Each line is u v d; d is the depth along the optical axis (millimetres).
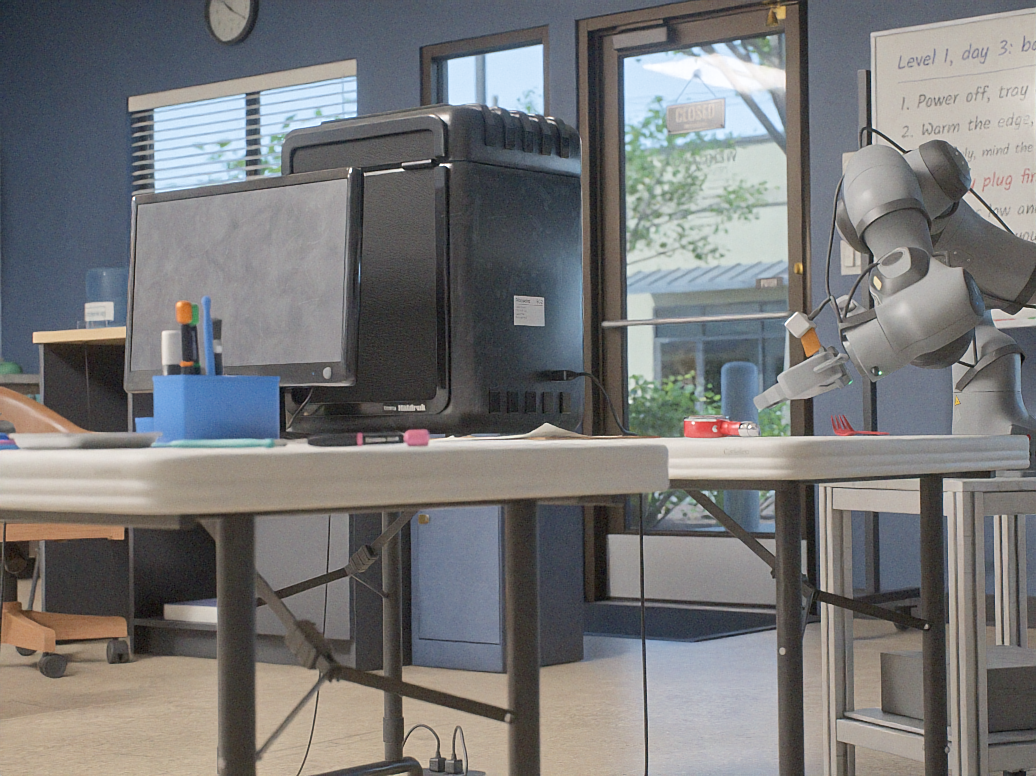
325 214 2926
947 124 5872
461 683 4991
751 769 3685
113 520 1603
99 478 1547
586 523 7286
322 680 1787
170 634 5720
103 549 6190
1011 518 3522
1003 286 3223
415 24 7805
